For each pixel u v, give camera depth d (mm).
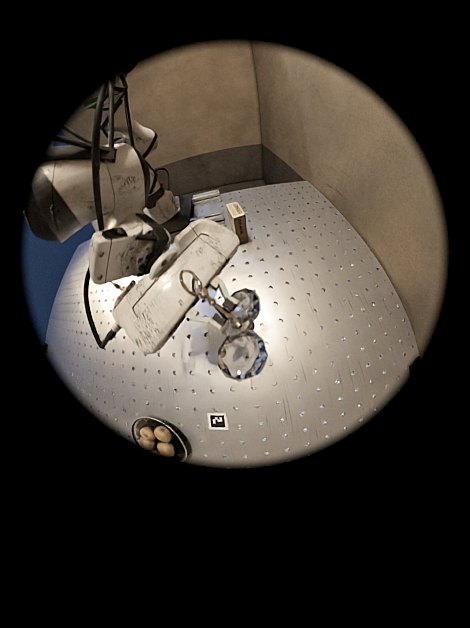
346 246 435
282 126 967
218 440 170
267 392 240
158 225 185
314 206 583
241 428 189
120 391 242
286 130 930
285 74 535
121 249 137
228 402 235
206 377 277
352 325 288
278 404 217
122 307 136
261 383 255
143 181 164
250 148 1787
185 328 361
